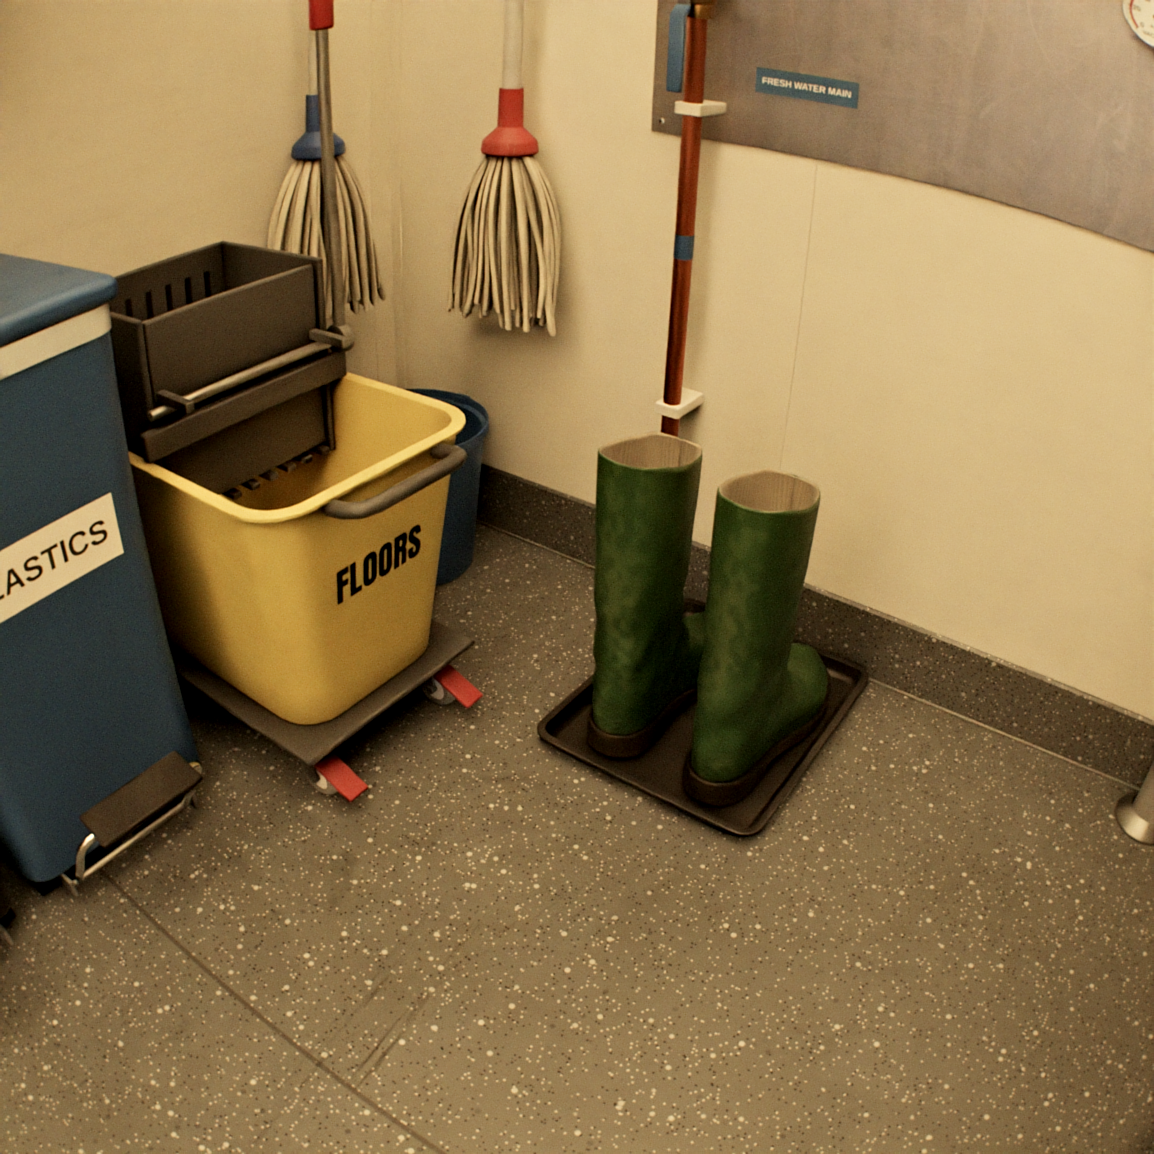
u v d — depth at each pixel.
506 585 1.381
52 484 0.723
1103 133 0.770
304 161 1.118
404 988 0.830
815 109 0.944
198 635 1.025
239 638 0.958
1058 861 0.962
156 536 0.959
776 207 1.031
